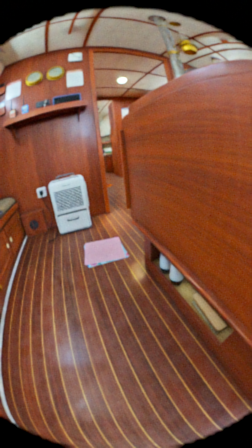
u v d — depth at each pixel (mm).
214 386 234
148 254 767
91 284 763
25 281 787
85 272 848
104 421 178
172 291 599
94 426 151
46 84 809
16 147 1000
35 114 818
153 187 431
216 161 202
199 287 301
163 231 441
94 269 866
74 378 334
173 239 399
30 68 622
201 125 199
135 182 541
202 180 248
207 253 281
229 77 93
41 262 952
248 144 133
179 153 283
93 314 600
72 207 1197
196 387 257
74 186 1136
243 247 191
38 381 290
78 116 1051
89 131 1187
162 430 120
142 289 706
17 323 521
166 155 327
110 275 813
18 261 972
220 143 180
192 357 370
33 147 1068
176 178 321
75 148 1216
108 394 284
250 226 172
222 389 207
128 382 325
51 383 297
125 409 227
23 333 479
